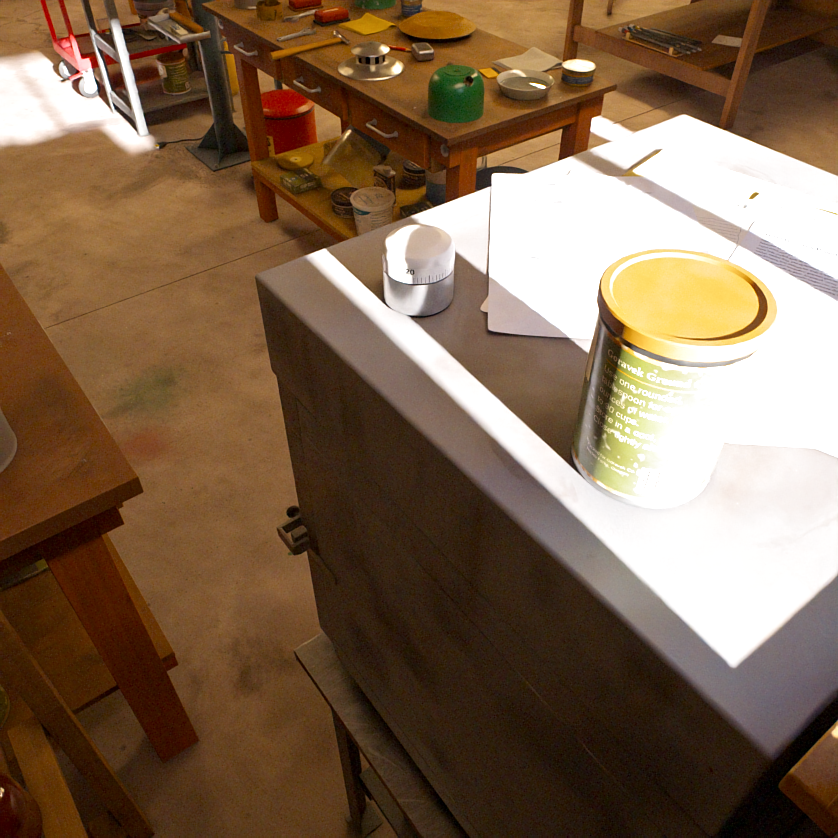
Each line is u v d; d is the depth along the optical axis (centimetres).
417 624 75.1
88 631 132.3
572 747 57.6
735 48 435.4
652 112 436.1
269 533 218.4
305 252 327.6
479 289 68.9
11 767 120.3
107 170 383.6
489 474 52.6
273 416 253.6
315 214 293.0
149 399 259.6
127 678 146.3
